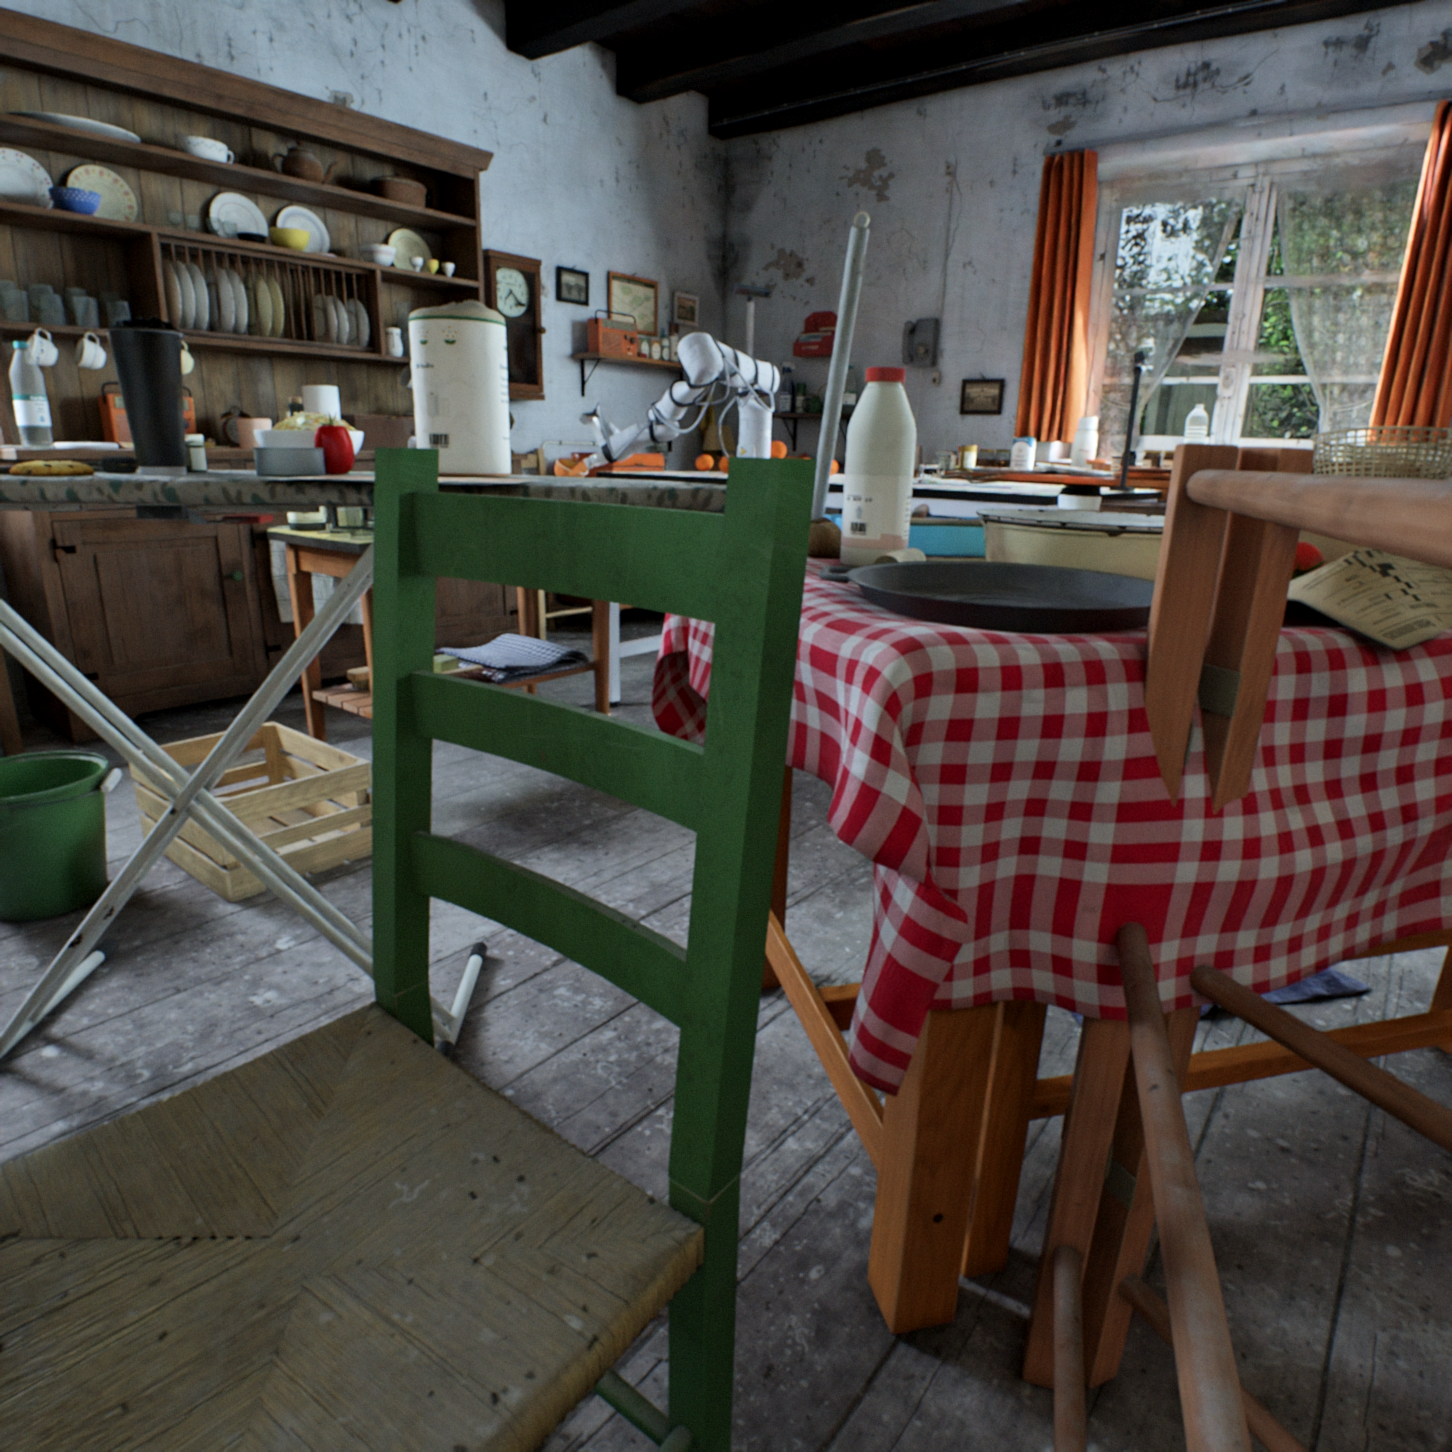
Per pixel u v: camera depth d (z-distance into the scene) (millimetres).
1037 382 4226
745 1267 1037
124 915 1758
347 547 1942
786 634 482
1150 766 700
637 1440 844
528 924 662
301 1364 458
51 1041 1378
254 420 3027
